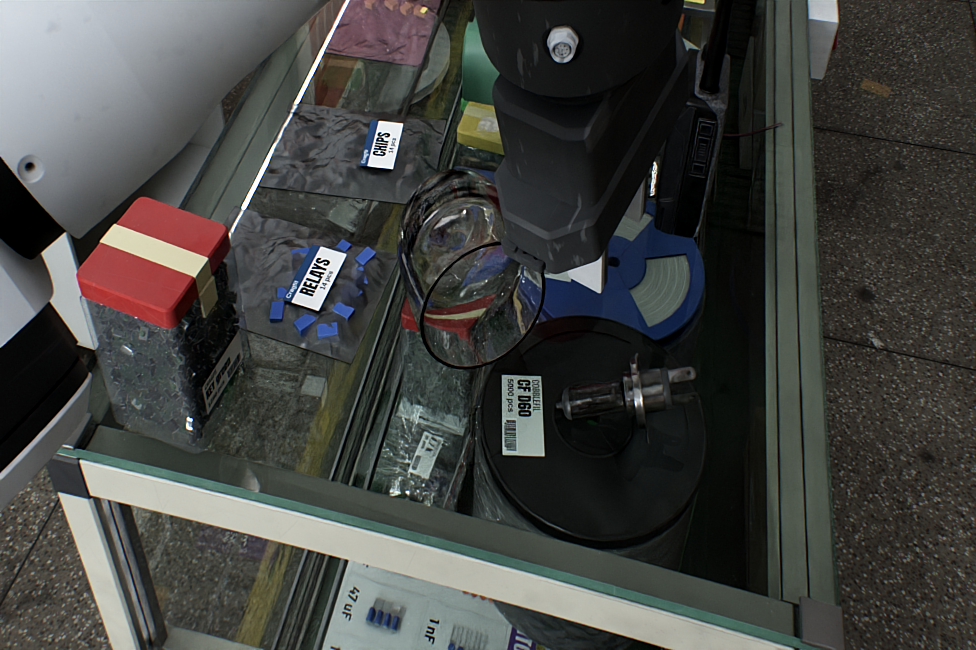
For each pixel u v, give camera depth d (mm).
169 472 605
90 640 1565
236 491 600
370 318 684
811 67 984
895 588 1656
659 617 565
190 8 259
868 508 1750
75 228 270
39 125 247
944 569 1682
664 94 446
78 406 245
